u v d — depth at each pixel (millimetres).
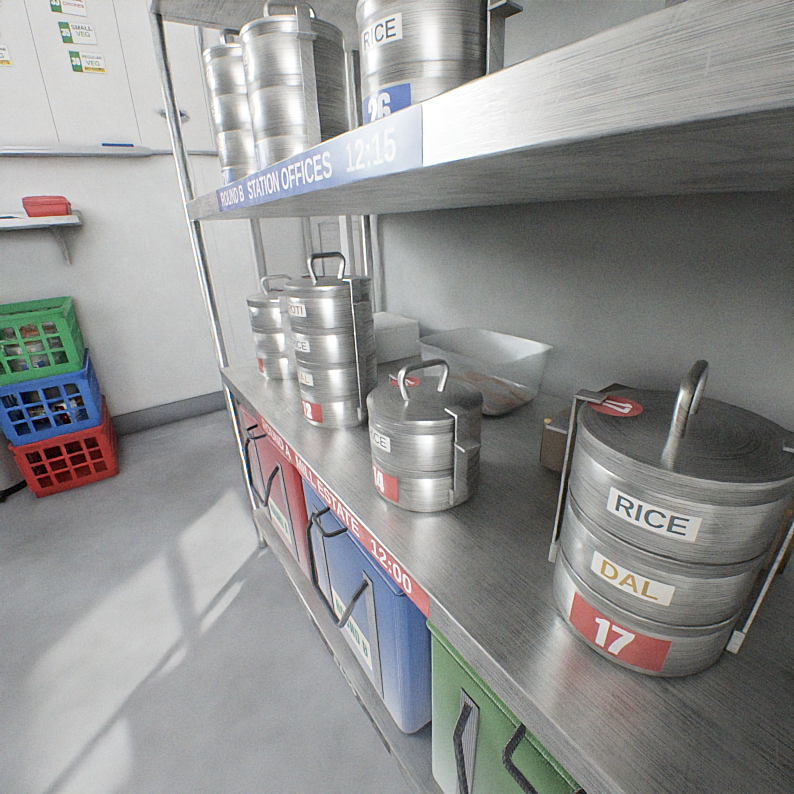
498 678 294
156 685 816
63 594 1035
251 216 781
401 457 427
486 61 311
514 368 822
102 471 1532
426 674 567
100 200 1581
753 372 494
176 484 1499
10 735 719
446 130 202
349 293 572
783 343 461
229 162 688
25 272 1514
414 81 313
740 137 143
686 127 128
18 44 1297
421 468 425
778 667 275
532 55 617
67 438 1431
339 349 595
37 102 1376
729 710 252
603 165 221
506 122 173
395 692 579
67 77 1400
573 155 185
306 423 672
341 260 620
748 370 498
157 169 1659
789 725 240
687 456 228
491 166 218
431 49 303
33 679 823
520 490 484
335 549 649
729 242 480
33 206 1292
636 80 129
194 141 1693
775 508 216
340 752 702
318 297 563
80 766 677
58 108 1414
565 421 327
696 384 232
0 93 1312
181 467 1608
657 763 229
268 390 815
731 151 173
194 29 1567
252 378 885
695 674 276
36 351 1333
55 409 1458
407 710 579
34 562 1142
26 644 899
